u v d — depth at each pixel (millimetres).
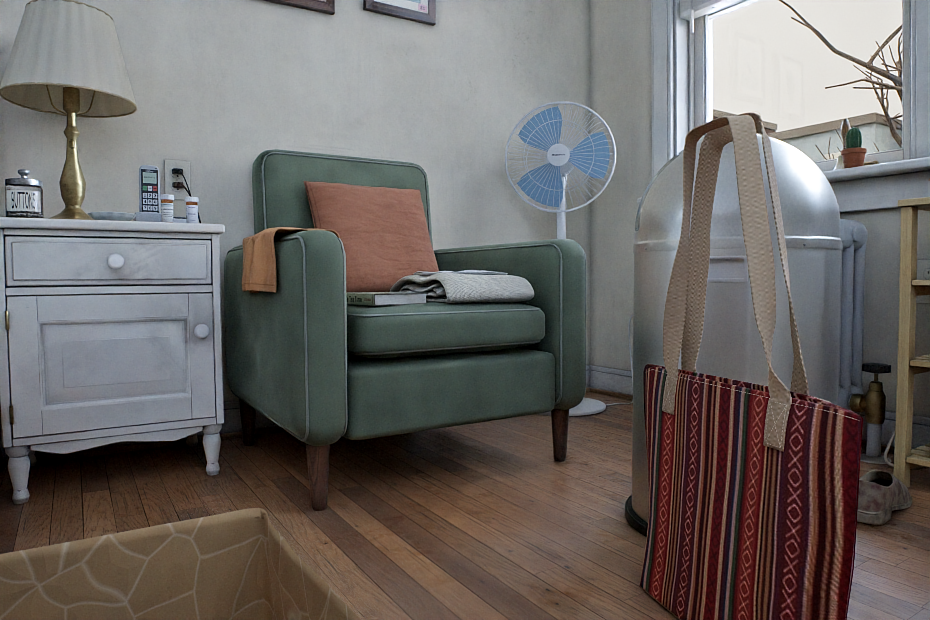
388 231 1858
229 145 1920
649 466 980
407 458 1709
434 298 1528
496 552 1112
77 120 1702
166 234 1473
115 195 1760
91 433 1403
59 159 1684
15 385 1323
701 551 835
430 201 2297
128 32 1759
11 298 1314
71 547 432
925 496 1351
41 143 1660
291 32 2006
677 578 882
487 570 1042
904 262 1387
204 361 1528
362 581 1005
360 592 969
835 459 654
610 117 2591
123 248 1421
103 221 1391
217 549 486
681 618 866
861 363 1719
